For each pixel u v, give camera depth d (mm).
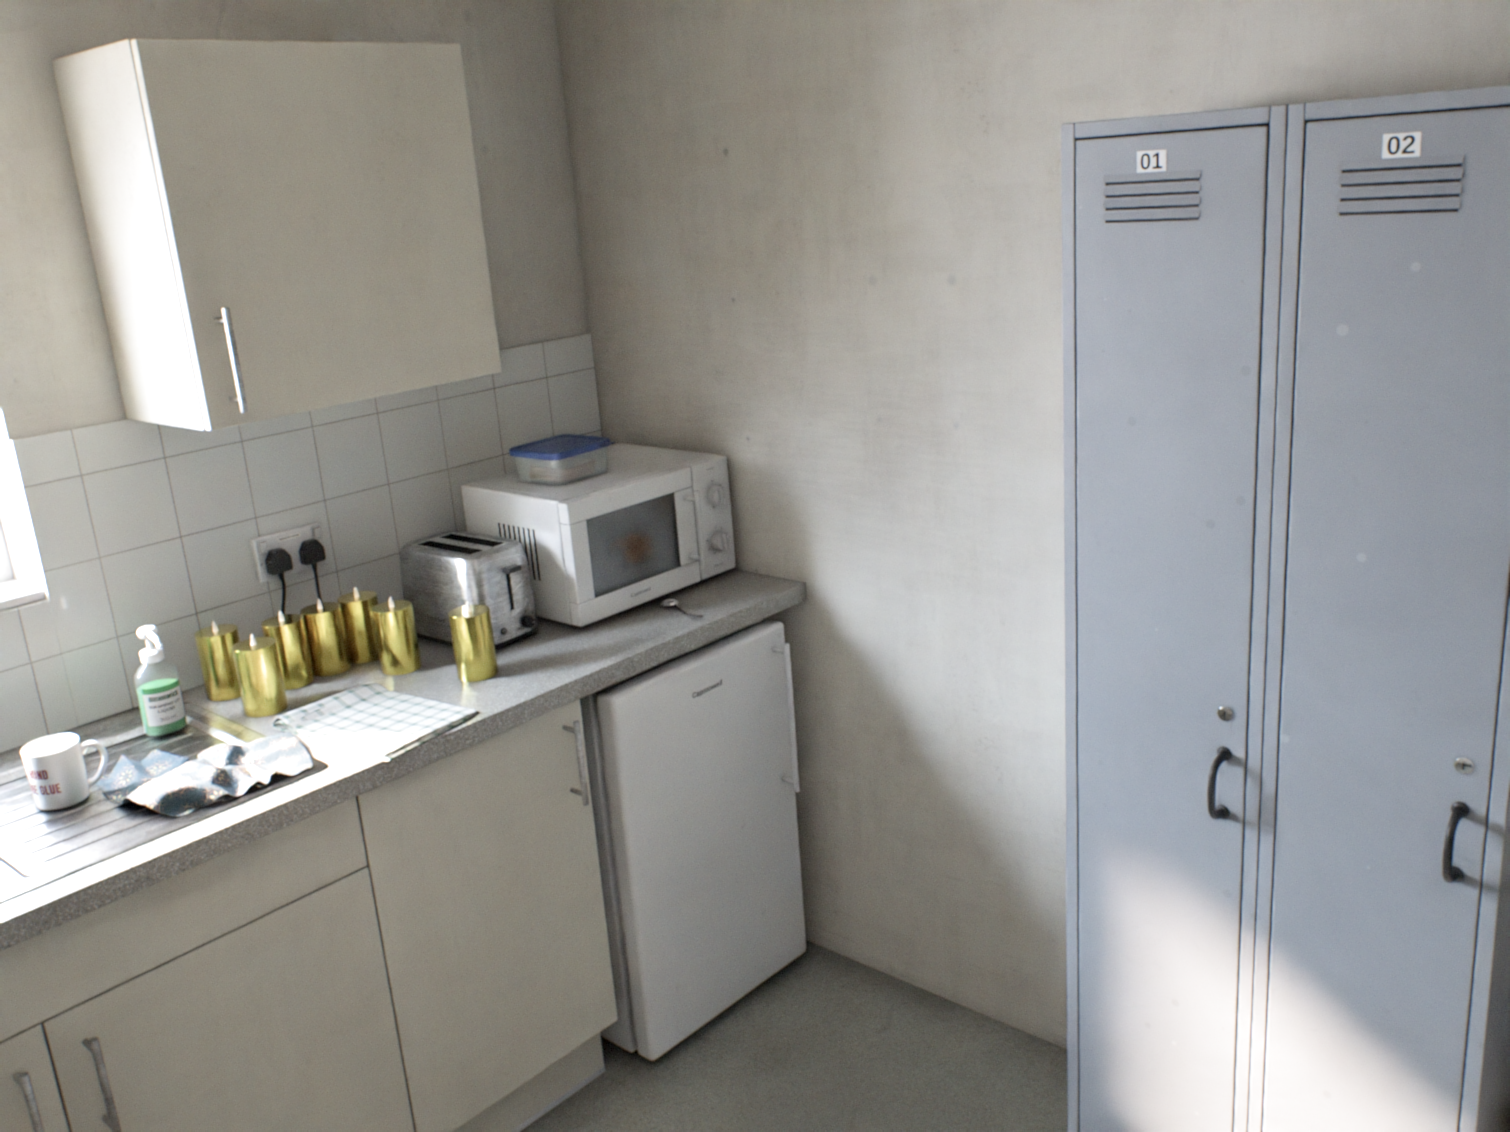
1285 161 1600
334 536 2717
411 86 2364
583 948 2599
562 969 2565
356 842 2179
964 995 2898
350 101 2281
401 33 2680
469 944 2386
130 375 2326
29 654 2311
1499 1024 1771
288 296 2248
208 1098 2046
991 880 2760
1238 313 1684
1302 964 1862
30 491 2275
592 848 2580
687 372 2967
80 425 2328
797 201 2636
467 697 2386
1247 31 1990
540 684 2421
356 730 2262
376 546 2793
